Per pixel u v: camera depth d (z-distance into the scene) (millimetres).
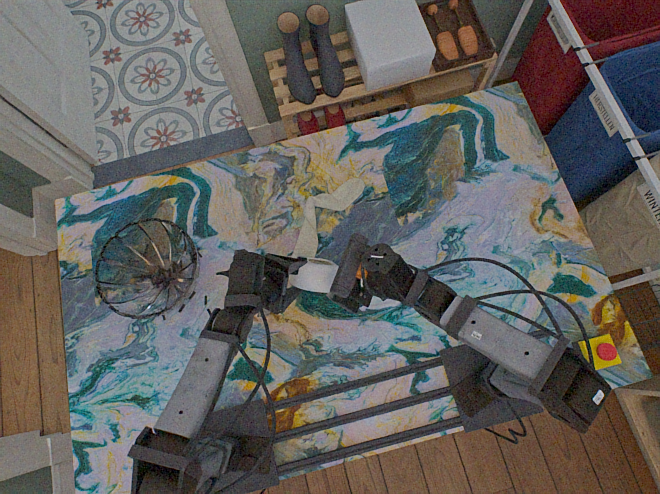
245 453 999
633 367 1039
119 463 1037
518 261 1128
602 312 1079
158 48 2391
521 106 1259
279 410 1053
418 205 1187
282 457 1022
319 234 1178
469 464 1717
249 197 1221
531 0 1497
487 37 1513
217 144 2196
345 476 1727
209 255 1177
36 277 2040
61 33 2138
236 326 749
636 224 1325
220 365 706
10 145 1689
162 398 1076
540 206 1168
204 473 720
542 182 1188
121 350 1115
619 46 1340
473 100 1273
